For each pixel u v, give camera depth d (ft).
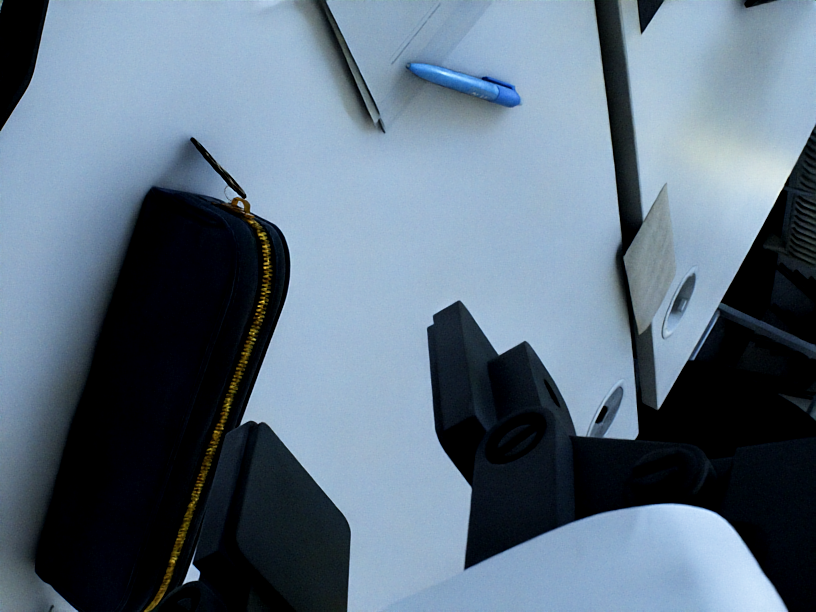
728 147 3.404
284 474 0.564
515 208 2.183
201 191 1.327
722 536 0.280
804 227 16.709
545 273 2.494
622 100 2.443
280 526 0.523
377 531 2.307
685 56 2.635
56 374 1.237
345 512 2.119
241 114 1.328
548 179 2.267
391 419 2.112
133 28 1.107
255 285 1.192
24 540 1.305
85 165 1.136
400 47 1.533
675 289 3.575
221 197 1.367
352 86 1.508
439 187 1.864
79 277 1.203
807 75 4.090
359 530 2.220
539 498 0.369
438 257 1.979
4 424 1.191
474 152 1.919
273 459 0.561
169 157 1.249
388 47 1.507
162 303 1.219
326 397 1.843
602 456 0.398
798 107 4.177
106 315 1.272
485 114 1.892
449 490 2.583
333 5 1.359
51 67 1.033
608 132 2.456
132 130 1.176
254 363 1.247
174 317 1.209
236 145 1.347
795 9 3.476
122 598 1.244
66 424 1.289
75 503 1.290
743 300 18.263
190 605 0.454
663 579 0.265
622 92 2.413
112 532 1.249
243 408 1.288
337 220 1.629
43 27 1.001
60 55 1.037
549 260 2.480
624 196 2.848
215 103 1.277
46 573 1.316
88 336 1.259
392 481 2.255
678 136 2.864
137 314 1.239
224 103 1.291
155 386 1.222
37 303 1.161
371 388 1.977
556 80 2.087
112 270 1.248
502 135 1.987
